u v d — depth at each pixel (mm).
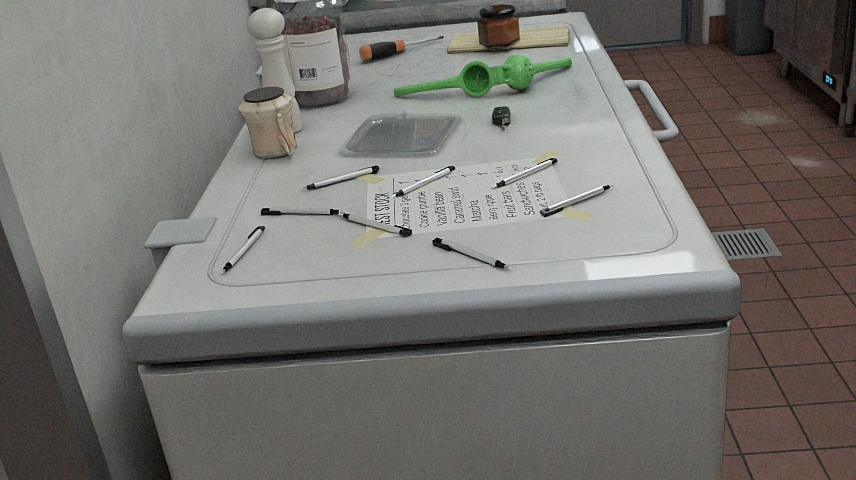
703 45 4642
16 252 934
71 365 1035
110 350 1148
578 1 4608
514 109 1482
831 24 3294
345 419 1032
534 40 1806
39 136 1007
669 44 4714
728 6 4464
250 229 1174
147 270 1296
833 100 3753
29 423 1028
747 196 3037
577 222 1093
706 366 988
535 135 1367
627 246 1027
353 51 1919
